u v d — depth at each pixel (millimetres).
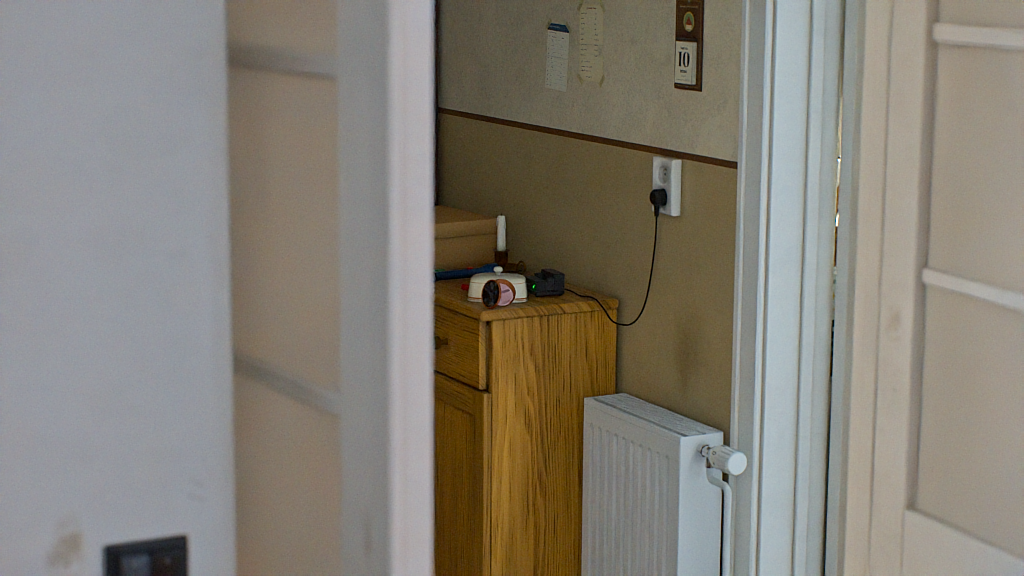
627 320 4383
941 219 2537
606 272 4446
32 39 1719
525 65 4705
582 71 4471
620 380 4428
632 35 4275
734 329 3975
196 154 1807
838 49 3886
